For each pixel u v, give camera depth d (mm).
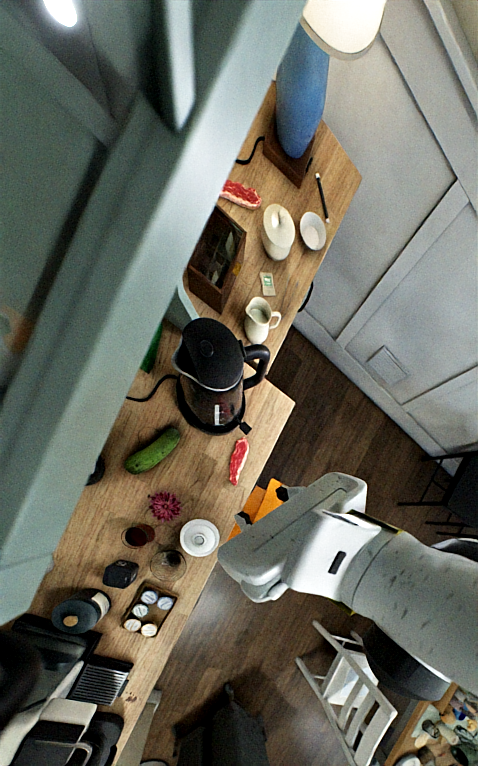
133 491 624
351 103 688
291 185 688
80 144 99
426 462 2020
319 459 1701
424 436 1831
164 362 587
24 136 94
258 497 1603
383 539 184
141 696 751
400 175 764
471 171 692
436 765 1731
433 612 149
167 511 641
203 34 89
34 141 95
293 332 1467
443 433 1726
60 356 96
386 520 2014
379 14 450
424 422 1713
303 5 123
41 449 100
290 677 2042
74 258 91
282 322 757
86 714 517
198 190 113
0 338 104
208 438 655
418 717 1525
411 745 1568
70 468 119
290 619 1914
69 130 98
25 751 438
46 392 97
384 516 1999
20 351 106
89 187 103
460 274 912
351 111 700
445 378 1329
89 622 579
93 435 124
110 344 105
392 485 1957
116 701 728
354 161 781
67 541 601
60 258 104
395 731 1691
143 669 734
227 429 649
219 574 1644
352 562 186
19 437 97
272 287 722
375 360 1419
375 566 176
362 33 453
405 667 232
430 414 1619
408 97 640
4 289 101
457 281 934
